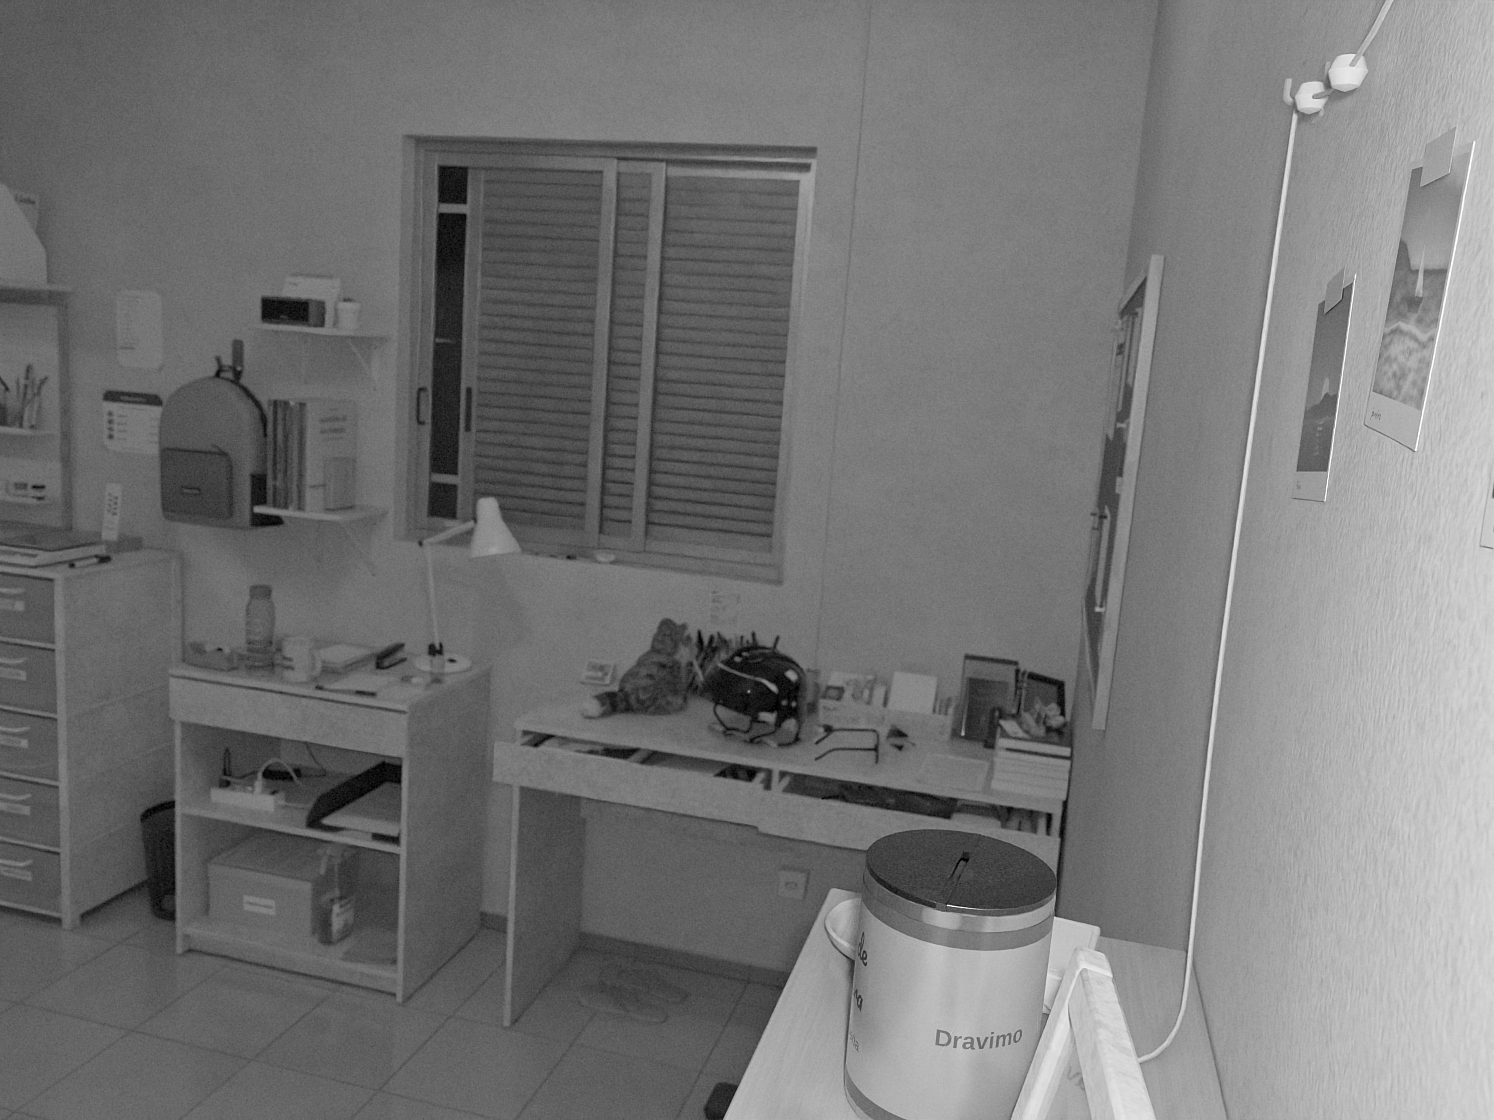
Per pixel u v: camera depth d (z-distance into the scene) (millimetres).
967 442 2790
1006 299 2722
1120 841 1155
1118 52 2591
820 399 2863
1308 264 544
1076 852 1911
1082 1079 383
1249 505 629
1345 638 403
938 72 2690
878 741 2579
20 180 3344
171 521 3236
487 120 2974
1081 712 2304
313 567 3282
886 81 2721
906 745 2721
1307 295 537
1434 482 328
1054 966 573
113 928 3150
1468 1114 256
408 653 3188
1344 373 449
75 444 3423
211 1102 2478
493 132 2974
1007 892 457
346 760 3344
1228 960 543
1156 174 1857
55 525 3452
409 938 2888
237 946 3026
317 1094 2529
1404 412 361
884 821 2369
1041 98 2643
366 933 3025
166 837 3147
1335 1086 355
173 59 3170
